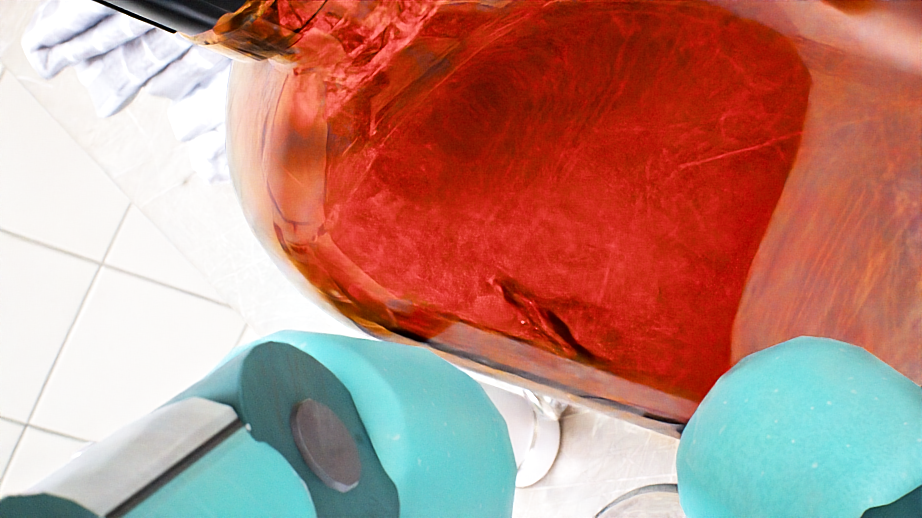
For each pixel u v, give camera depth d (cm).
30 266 155.1
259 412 13.2
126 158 63.7
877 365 16.2
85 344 160.5
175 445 12.2
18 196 152.2
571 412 44.5
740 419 15.9
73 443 163.6
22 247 154.1
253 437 13.0
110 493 11.4
